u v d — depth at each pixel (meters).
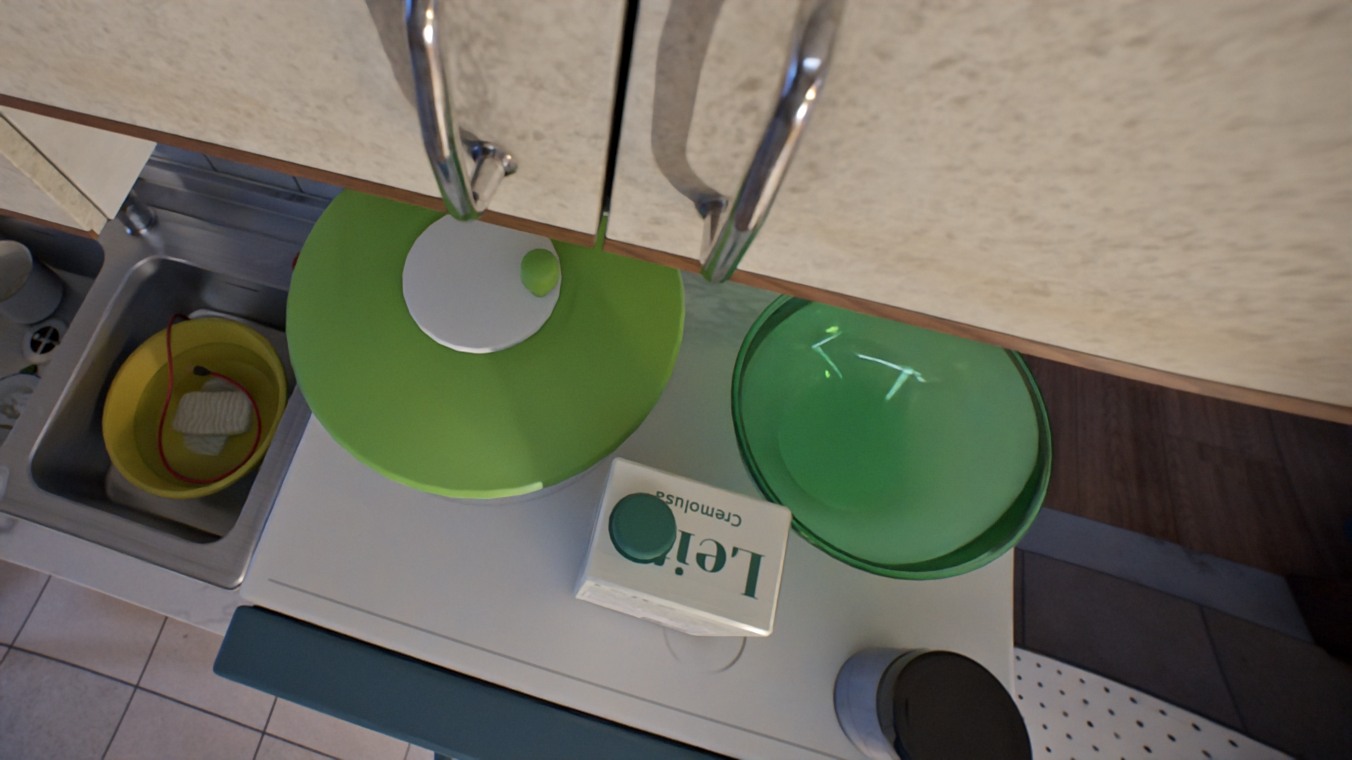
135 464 1.117
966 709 0.416
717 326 0.618
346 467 0.576
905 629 0.520
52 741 1.683
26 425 1.057
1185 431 1.923
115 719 1.694
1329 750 1.680
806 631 0.521
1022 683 1.076
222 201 1.209
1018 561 1.796
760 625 0.346
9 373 1.274
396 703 0.509
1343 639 1.716
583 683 0.511
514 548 0.549
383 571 0.544
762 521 0.366
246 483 1.189
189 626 1.774
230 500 1.178
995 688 0.419
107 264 1.163
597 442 0.435
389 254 0.474
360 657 0.521
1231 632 1.745
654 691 0.508
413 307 0.448
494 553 0.548
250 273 1.151
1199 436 1.918
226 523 1.163
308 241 0.496
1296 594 1.774
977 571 0.535
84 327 1.119
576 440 0.434
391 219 0.489
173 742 1.672
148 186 1.224
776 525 0.365
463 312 0.445
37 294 1.265
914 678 0.422
